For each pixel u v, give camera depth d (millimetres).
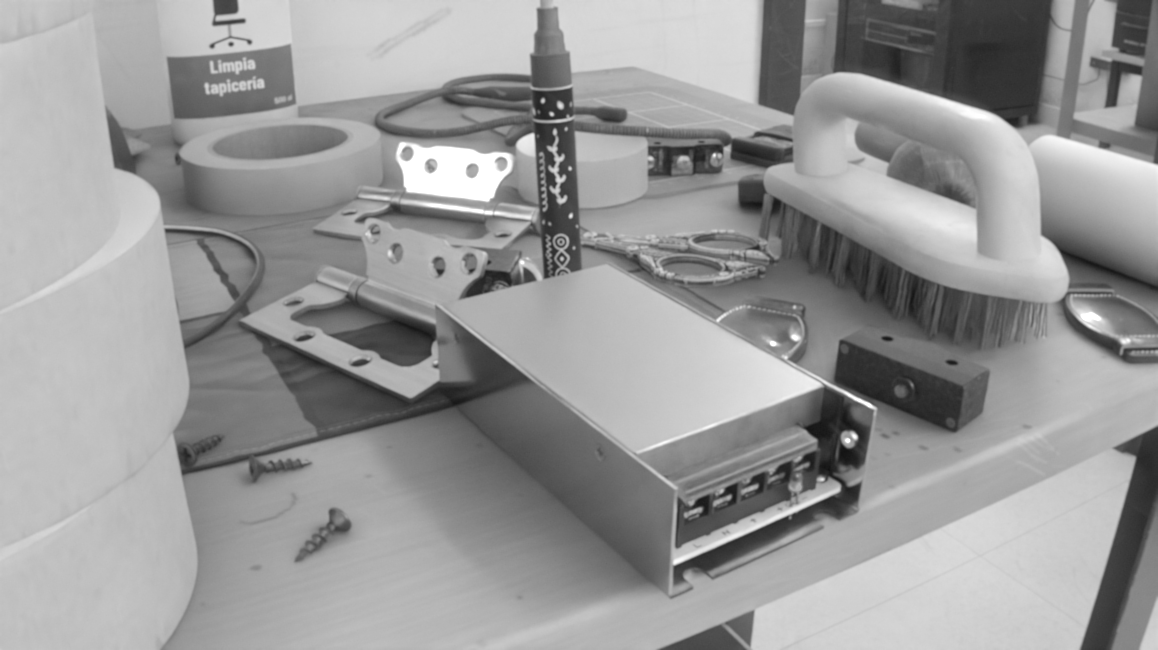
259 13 642
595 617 256
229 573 266
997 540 1576
